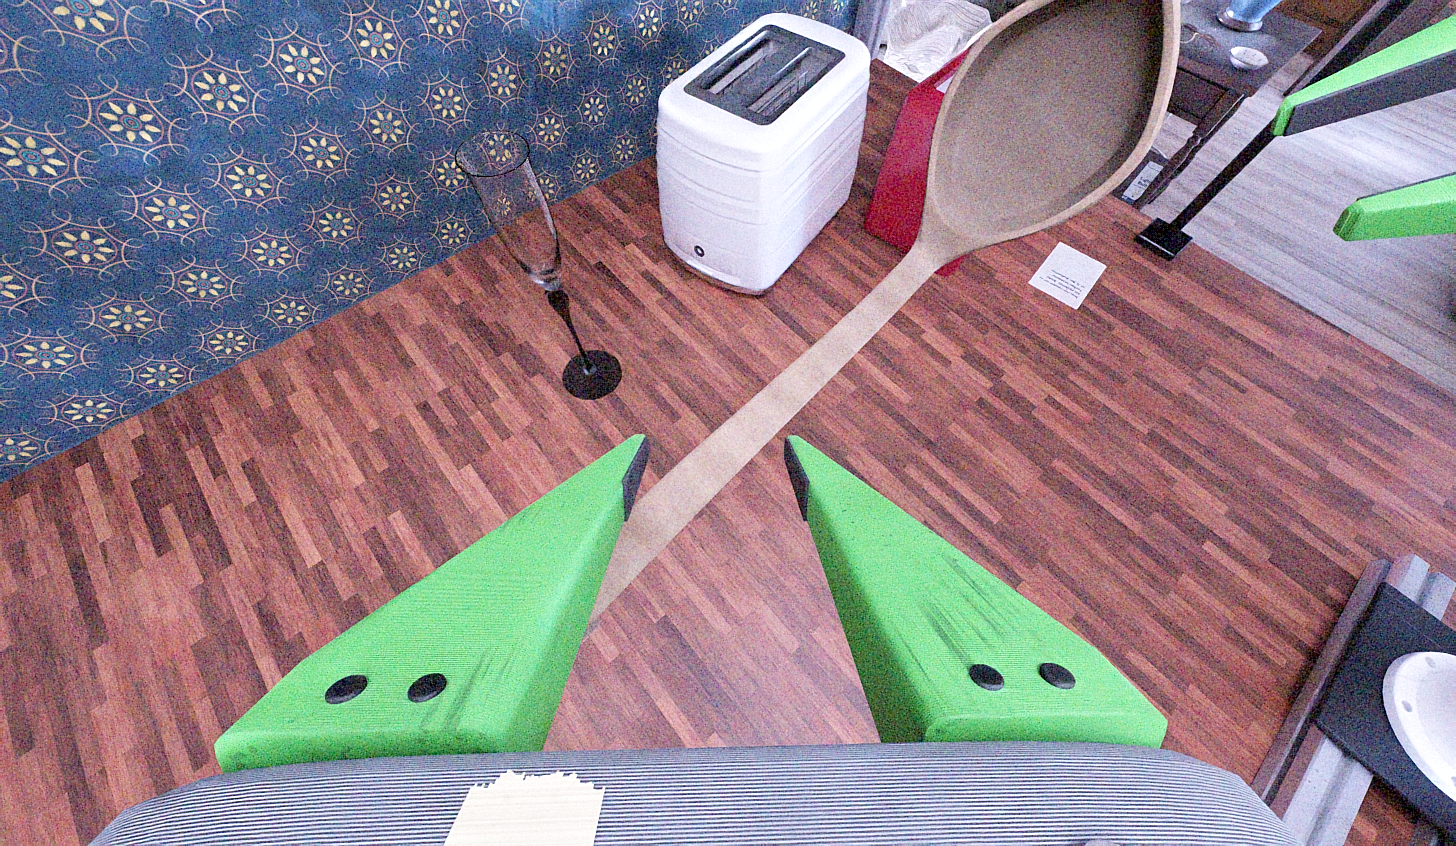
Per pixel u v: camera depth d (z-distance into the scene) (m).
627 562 0.160
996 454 0.572
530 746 0.072
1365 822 0.424
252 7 0.418
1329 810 0.395
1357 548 0.533
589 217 0.729
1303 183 2.187
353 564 0.498
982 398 0.606
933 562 0.098
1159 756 0.054
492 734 0.060
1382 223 0.119
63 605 0.474
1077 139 0.186
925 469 0.561
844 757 0.052
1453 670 0.428
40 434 0.520
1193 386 0.622
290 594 0.484
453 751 0.060
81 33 0.372
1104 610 0.497
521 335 0.630
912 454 0.569
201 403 0.575
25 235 0.421
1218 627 0.493
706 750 0.053
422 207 0.618
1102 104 0.177
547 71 0.606
